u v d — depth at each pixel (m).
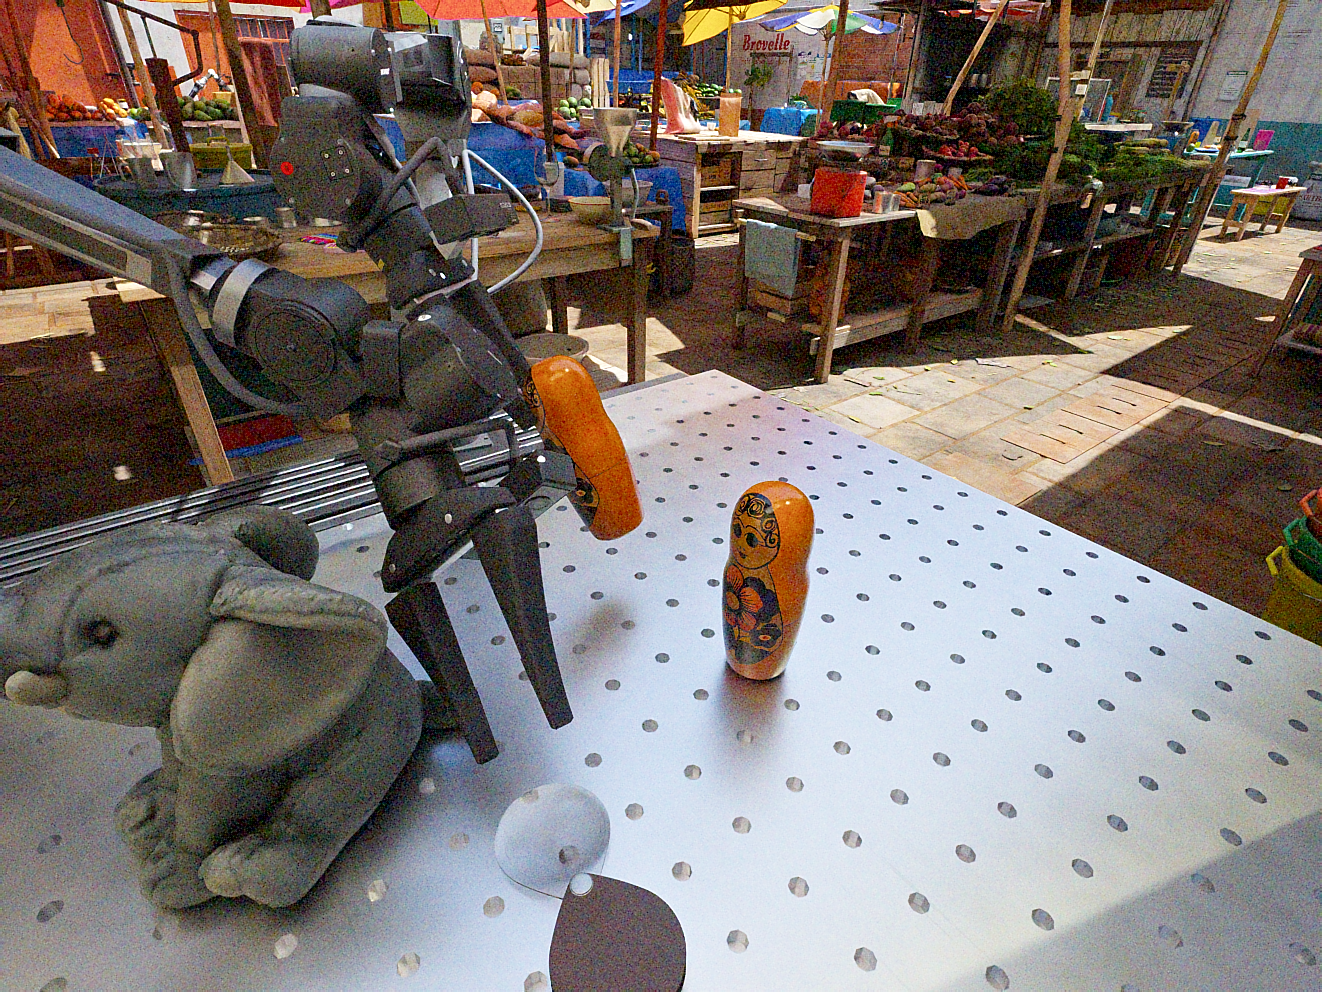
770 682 0.560
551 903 0.406
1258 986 0.379
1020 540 0.746
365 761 0.414
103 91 9.113
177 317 1.588
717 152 5.781
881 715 0.544
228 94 6.615
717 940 0.391
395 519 0.434
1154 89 8.823
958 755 0.504
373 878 0.416
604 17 12.210
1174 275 5.259
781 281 3.092
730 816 0.457
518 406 0.567
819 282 3.147
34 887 0.406
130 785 0.465
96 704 0.321
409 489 0.429
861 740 0.513
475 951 0.383
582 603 0.637
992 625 0.627
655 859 0.431
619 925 0.382
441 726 0.504
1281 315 3.264
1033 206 3.703
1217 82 8.374
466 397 0.425
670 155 5.876
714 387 1.092
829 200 2.851
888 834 0.449
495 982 0.370
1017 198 3.539
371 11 9.970
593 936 0.377
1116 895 0.419
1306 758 0.510
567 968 0.363
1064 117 3.361
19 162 0.393
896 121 4.083
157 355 2.719
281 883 0.376
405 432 0.439
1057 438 2.757
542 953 0.383
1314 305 3.590
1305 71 7.765
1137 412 3.003
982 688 0.561
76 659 0.316
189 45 9.424
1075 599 0.662
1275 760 0.517
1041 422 2.885
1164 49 8.626
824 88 11.618
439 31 11.271
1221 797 0.480
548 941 0.388
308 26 0.487
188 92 9.599
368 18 9.969
